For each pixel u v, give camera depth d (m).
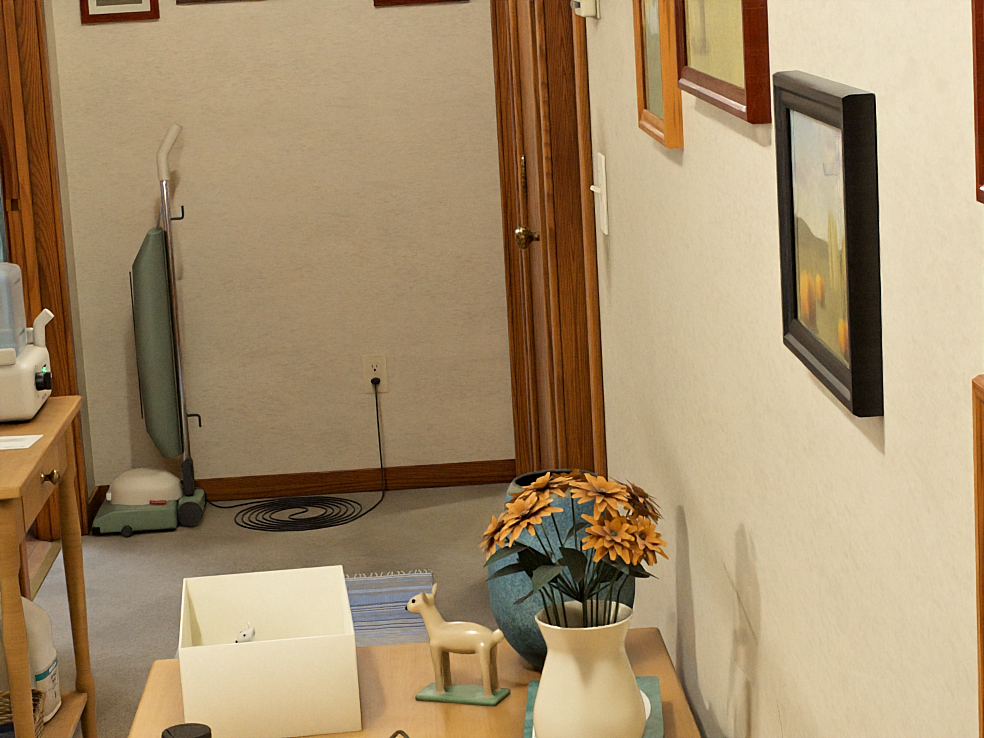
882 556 1.437
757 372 1.918
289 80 6.444
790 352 1.743
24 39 6.075
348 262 6.547
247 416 6.616
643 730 2.059
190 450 6.426
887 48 1.327
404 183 6.512
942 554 1.268
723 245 2.077
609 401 3.431
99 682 5.033
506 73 6.428
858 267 1.388
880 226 1.380
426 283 6.568
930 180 1.240
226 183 6.489
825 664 1.672
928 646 1.319
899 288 1.337
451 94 6.472
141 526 6.304
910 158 1.286
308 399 6.615
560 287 4.420
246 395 6.605
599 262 3.453
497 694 2.454
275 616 2.627
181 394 6.385
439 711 2.428
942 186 1.213
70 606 4.353
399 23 6.428
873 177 1.378
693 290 2.320
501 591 2.500
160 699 2.519
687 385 2.424
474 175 6.517
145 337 6.252
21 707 3.696
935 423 1.265
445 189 6.521
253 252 6.529
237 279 6.541
